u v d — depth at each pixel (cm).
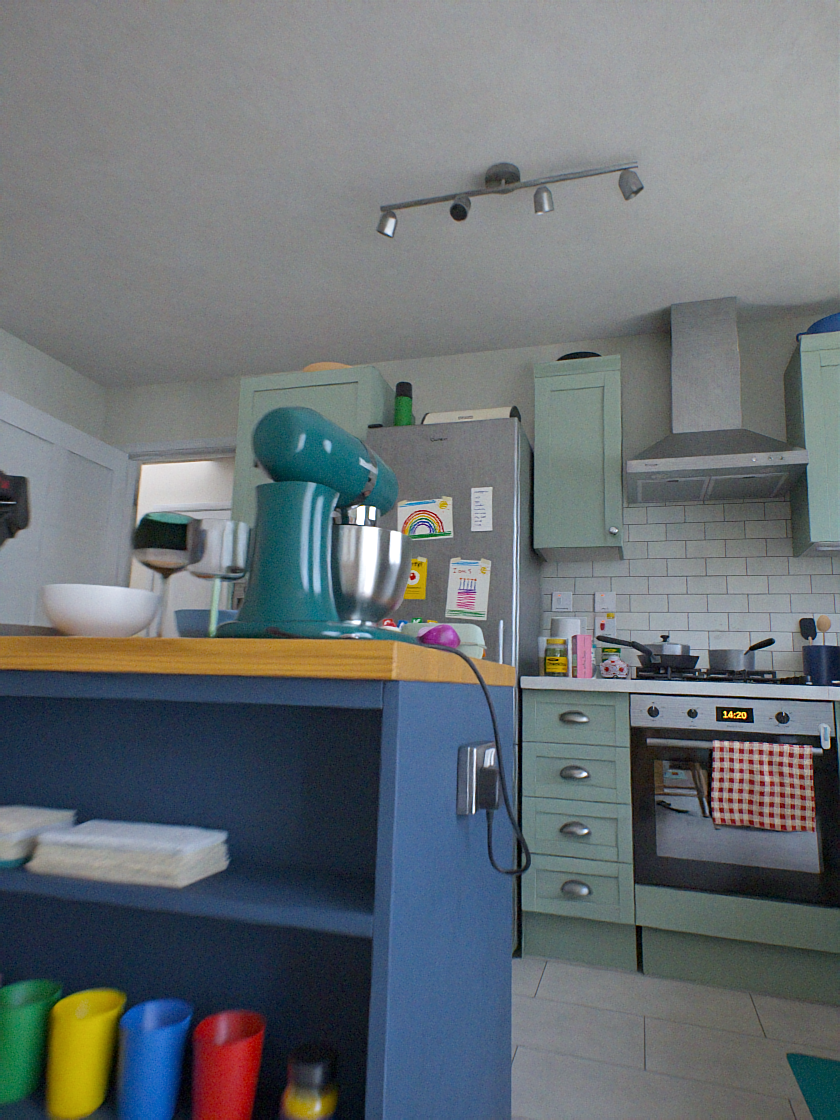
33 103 208.0
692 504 304.1
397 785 73.8
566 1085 166.5
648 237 256.0
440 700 90.2
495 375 340.6
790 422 290.7
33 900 98.9
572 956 241.0
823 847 220.7
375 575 110.1
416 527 267.4
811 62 186.7
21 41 188.7
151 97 203.5
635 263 271.4
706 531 300.6
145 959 92.8
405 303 303.9
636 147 215.0
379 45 184.3
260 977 88.2
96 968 94.5
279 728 93.1
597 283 285.0
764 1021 203.9
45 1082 87.4
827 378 269.1
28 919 98.6
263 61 190.3
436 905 86.8
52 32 185.6
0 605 311.3
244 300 306.3
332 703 77.1
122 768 98.6
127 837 85.6
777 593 289.0
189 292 301.9
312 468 100.9
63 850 85.5
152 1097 78.4
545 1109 157.0
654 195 234.9
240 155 223.4
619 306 301.3
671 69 189.0
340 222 252.9
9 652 87.8
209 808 94.0
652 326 316.8
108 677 85.7
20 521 161.6
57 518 341.7
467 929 101.5
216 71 194.0
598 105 200.4
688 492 288.9
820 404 267.4
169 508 525.0
